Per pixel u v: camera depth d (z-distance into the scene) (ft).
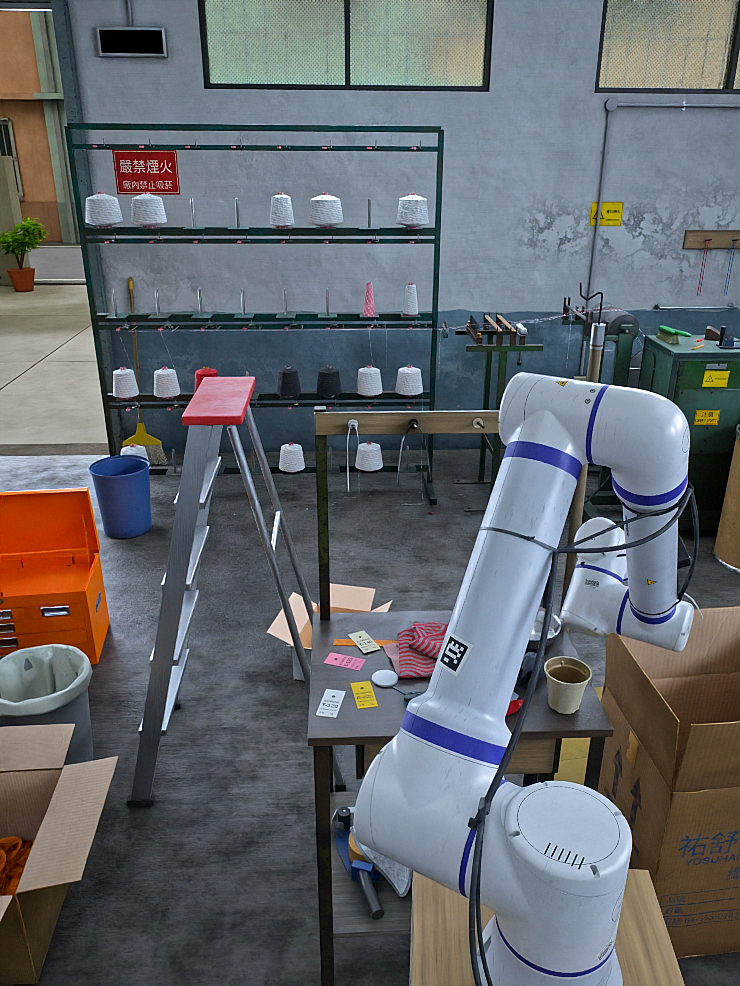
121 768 8.379
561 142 15.039
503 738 3.549
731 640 6.886
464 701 3.566
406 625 6.177
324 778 5.160
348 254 15.652
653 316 16.468
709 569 12.467
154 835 7.563
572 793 3.402
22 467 16.286
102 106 14.393
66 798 6.633
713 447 12.811
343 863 6.320
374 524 13.898
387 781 3.539
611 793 6.822
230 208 15.199
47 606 9.651
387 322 16.228
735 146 15.229
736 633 6.869
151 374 16.402
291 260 15.641
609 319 13.457
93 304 13.630
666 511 3.948
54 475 15.897
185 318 13.803
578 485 5.826
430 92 14.582
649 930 3.836
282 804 7.931
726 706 7.146
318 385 14.073
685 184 15.459
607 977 3.356
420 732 3.544
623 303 16.327
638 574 4.577
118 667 10.014
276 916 6.771
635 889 4.049
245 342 16.240
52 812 6.514
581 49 14.431
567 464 3.785
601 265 15.996
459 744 3.467
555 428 3.790
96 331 13.815
